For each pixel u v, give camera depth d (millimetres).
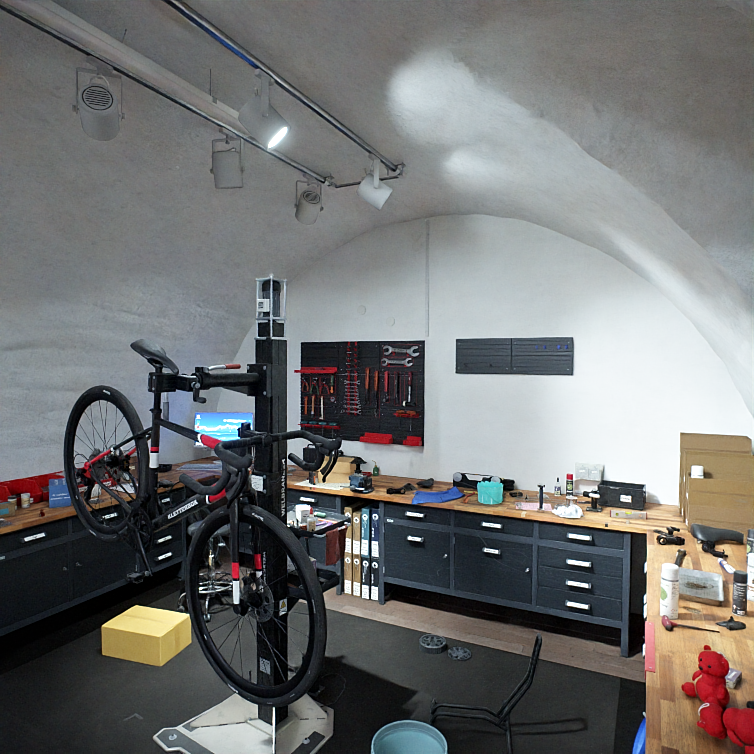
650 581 2439
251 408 5439
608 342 3961
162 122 2620
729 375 3624
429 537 3879
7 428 3751
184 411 5222
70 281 3506
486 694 2938
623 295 3909
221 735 2576
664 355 3799
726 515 3060
